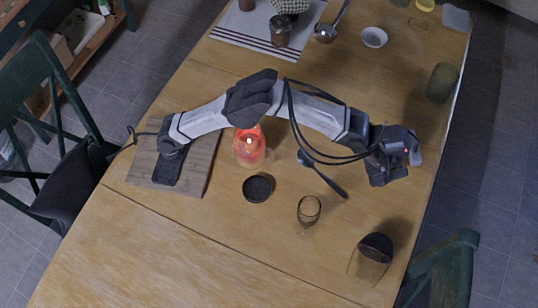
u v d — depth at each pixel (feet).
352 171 3.860
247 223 3.624
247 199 3.698
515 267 5.830
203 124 3.206
